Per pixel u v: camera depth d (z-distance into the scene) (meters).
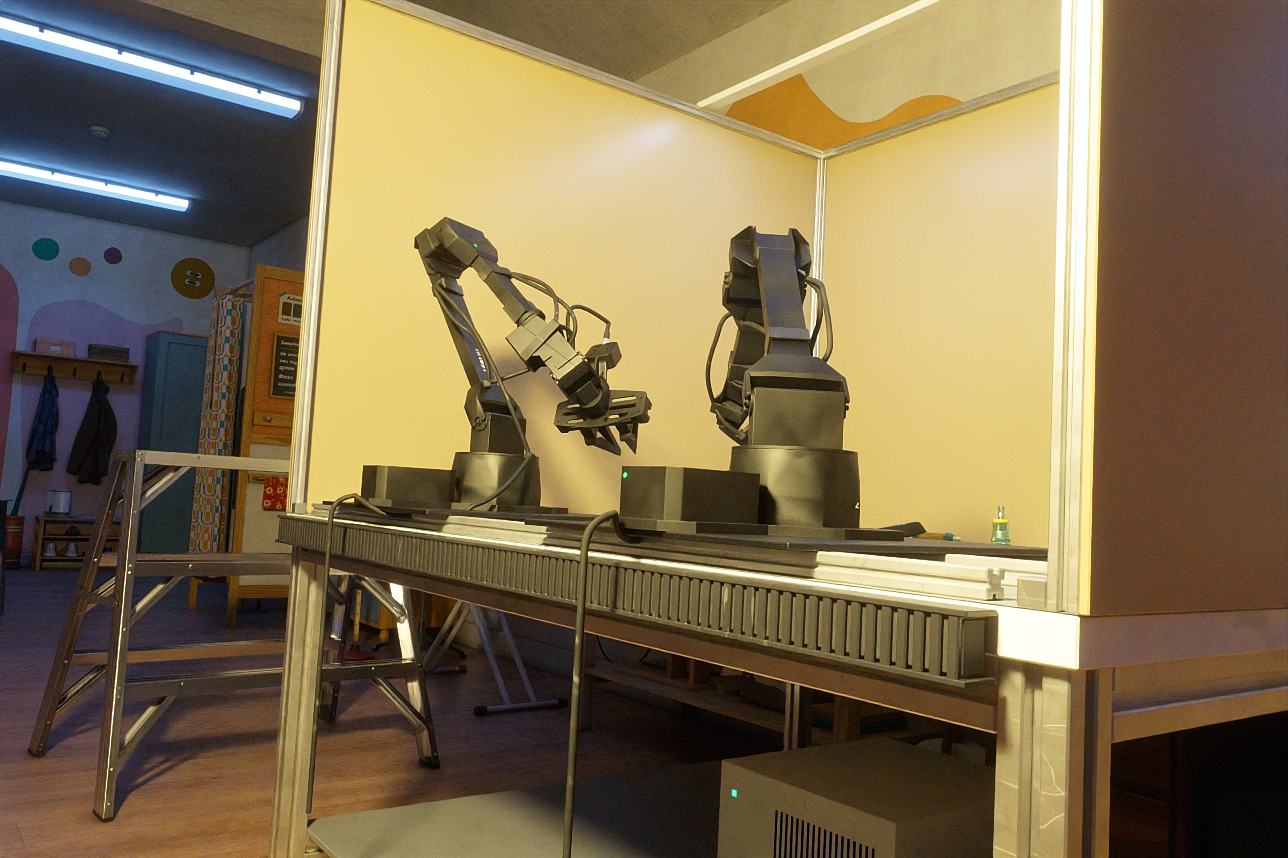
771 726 2.748
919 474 2.187
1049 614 0.565
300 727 1.665
